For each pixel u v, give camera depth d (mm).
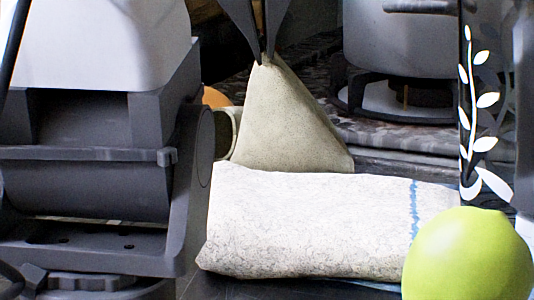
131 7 339
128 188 366
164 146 357
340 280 571
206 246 565
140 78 348
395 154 850
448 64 869
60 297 363
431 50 867
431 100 935
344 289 566
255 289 566
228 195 596
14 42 333
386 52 885
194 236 377
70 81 353
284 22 1339
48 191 374
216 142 727
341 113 922
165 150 353
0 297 352
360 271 559
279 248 560
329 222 577
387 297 556
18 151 361
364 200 612
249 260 561
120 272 367
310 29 1431
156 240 390
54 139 366
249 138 684
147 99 347
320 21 1464
